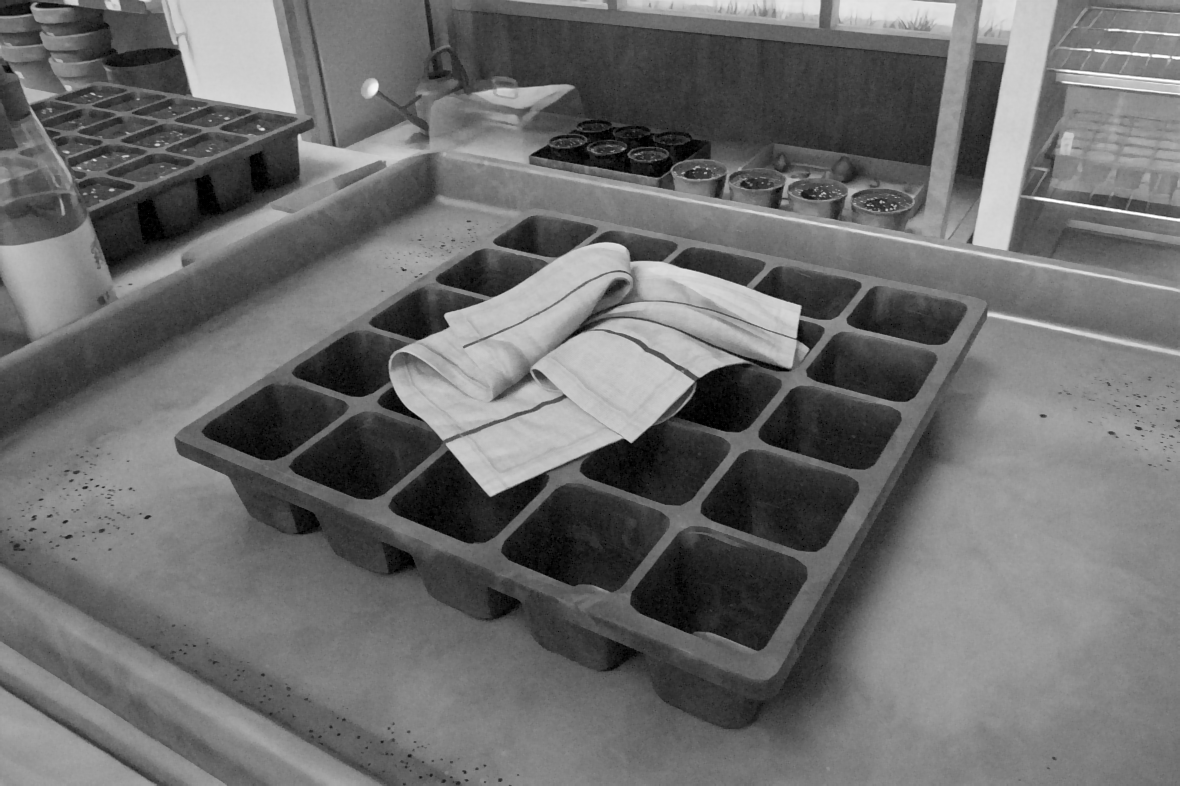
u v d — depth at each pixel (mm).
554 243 621
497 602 394
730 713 342
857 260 614
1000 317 582
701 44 2600
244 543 447
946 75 1628
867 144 2498
